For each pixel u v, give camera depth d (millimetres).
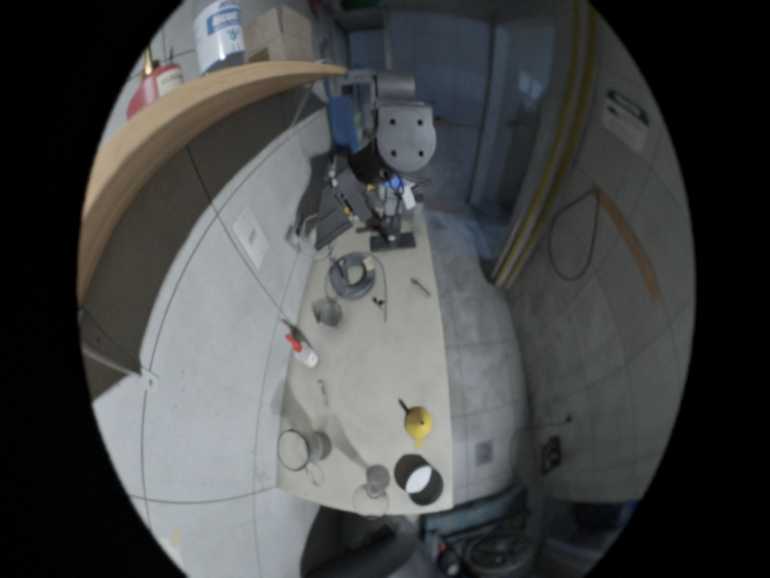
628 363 209
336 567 245
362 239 744
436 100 1382
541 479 578
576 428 459
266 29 95
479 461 842
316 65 203
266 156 351
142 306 71
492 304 1457
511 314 1383
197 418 143
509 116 1319
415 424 372
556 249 807
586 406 434
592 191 415
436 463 340
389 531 636
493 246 1828
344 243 738
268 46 124
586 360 512
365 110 1498
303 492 294
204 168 170
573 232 637
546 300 924
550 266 878
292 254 543
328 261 691
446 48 944
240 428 244
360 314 568
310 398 436
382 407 425
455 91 1275
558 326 789
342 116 720
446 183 2106
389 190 519
